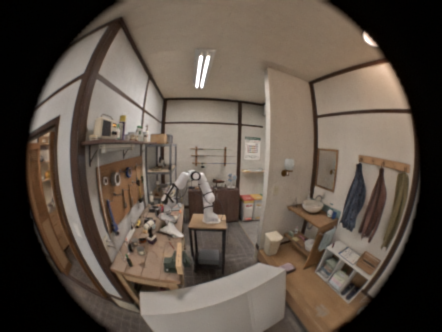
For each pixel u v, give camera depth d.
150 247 1.169
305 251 1.579
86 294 0.554
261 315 0.733
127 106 1.304
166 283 0.861
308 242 1.712
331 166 1.648
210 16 0.721
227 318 0.631
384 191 0.678
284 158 1.936
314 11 0.358
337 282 0.875
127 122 1.383
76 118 0.509
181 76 2.104
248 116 3.685
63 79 0.368
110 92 0.858
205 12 0.656
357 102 1.025
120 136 1.053
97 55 0.446
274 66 1.645
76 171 0.561
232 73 2.046
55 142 0.457
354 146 1.220
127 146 1.113
